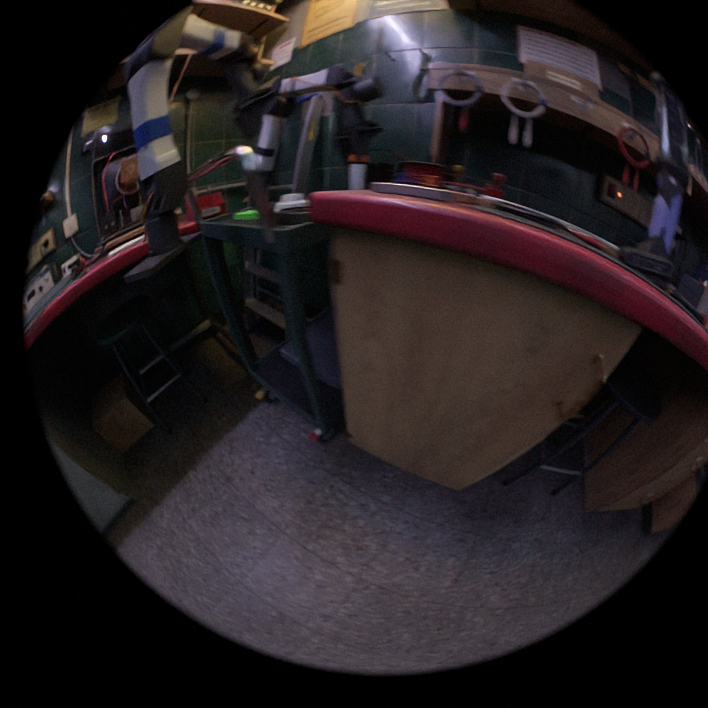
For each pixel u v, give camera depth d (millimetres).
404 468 599
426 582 286
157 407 606
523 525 414
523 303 205
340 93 327
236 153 180
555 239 140
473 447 372
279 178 944
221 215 457
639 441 299
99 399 286
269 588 190
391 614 174
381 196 199
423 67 407
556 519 387
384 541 425
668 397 236
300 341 383
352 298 321
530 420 271
